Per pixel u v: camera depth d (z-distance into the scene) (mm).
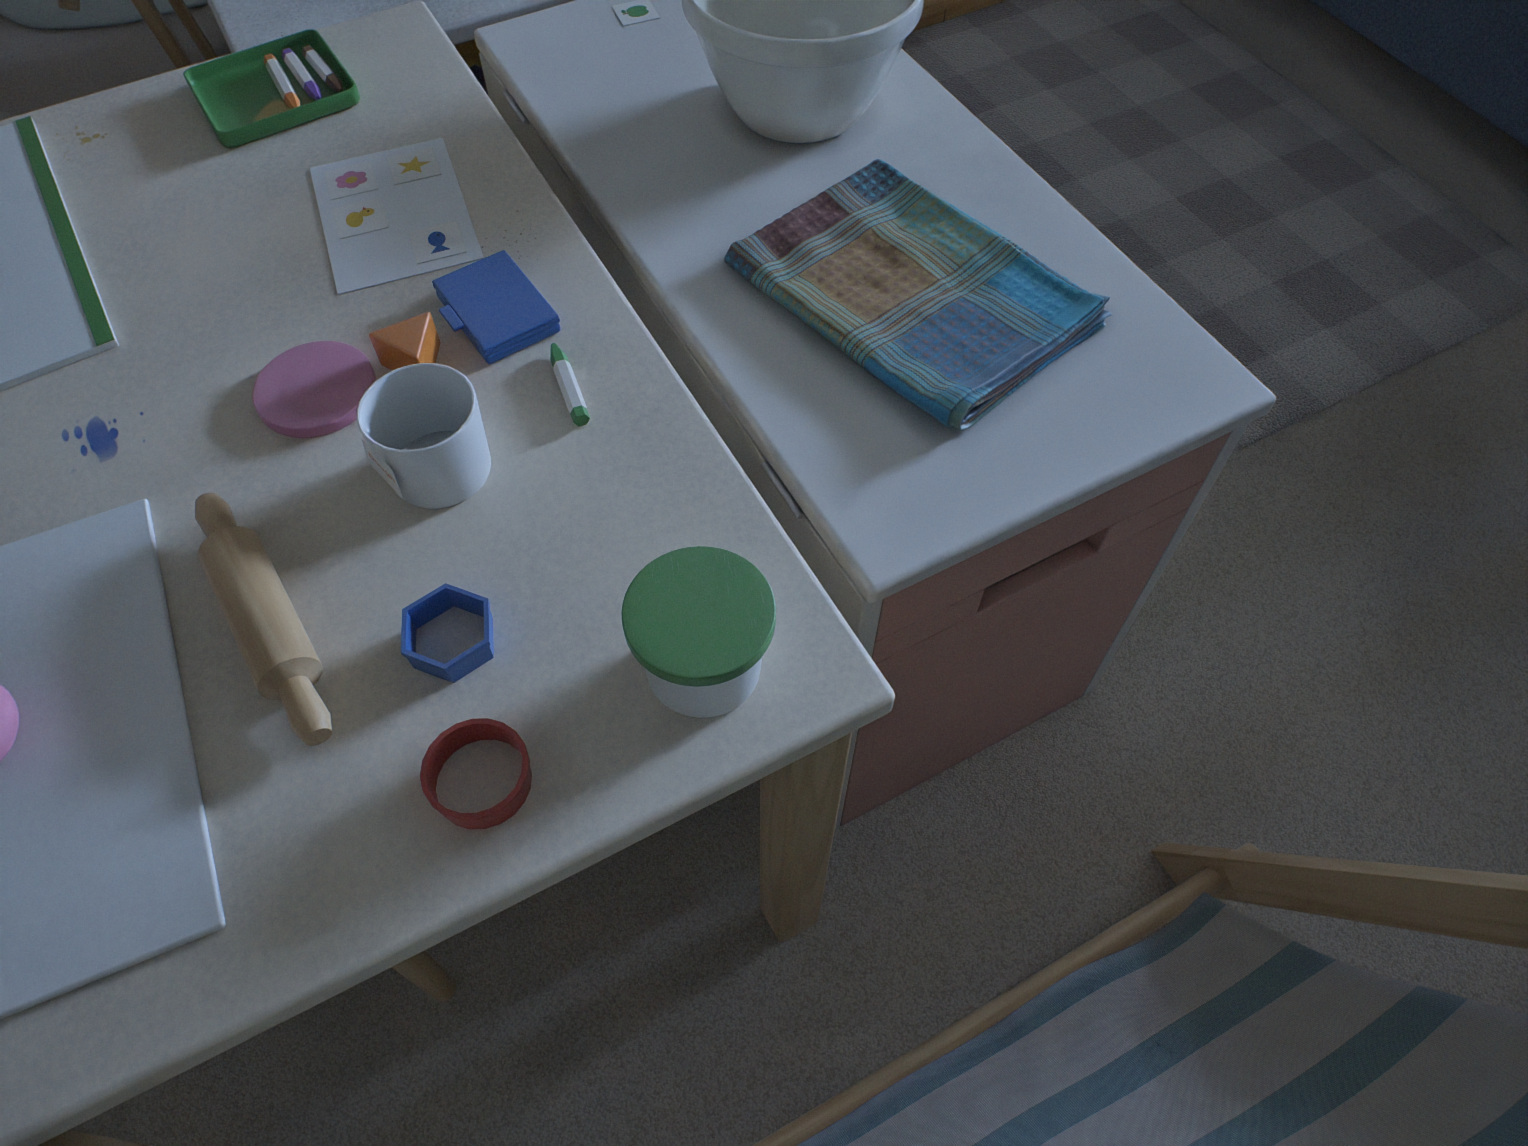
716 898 995
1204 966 831
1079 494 690
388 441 648
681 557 550
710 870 1010
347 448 669
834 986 953
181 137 843
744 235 822
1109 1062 769
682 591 539
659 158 873
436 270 757
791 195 847
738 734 564
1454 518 1230
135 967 499
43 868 520
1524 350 1377
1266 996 762
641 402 690
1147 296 785
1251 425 1303
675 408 687
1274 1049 704
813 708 572
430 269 756
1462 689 1111
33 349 709
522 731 565
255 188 808
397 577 617
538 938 975
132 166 823
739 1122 893
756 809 1042
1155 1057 753
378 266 758
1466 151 1603
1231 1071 703
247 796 545
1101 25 1778
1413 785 1054
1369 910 763
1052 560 803
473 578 617
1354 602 1169
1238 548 1208
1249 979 790
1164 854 998
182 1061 481
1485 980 952
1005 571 742
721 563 548
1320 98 1673
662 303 791
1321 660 1130
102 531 629
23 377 698
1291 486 1255
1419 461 1276
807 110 832
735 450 778
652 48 959
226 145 829
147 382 700
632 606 534
